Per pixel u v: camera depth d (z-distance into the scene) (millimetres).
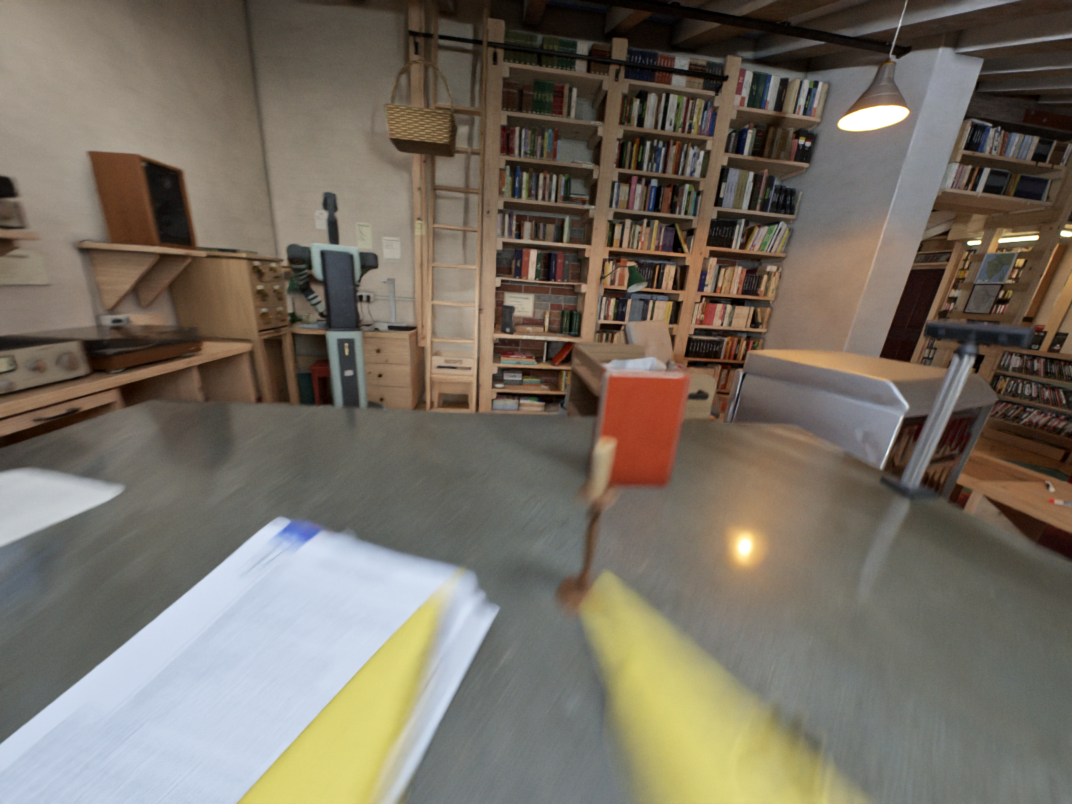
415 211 2852
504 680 314
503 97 2679
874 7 2011
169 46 2022
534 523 528
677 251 3243
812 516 594
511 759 261
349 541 466
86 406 1258
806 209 3045
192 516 490
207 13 2271
